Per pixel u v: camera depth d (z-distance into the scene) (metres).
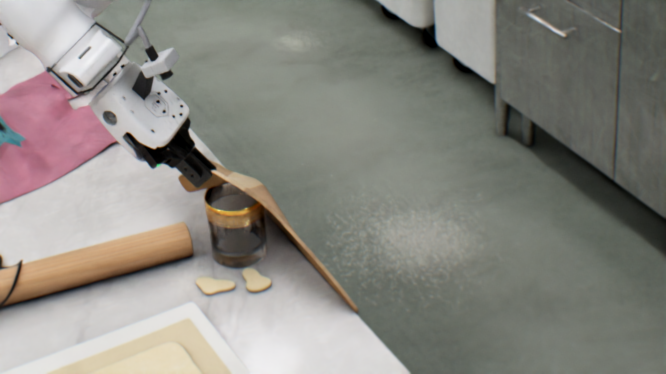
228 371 1.567
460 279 3.021
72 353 1.624
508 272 3.024
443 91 3.749
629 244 3.064
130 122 1.700
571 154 3.410
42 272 1.727
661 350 2.744
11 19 1.709
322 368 1.573
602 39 2.967
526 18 3.229
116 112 1.703
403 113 3.669
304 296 1.694
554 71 3.175
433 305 2.952
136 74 1.749
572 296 2.927
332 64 3.948
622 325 2.826
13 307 1.733
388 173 3.423
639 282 2.942
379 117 3.664
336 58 3.977
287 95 3.818
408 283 3.028
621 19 2.890
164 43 4.171
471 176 3.373
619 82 2.949
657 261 2.999
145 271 1.773
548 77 3.206
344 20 4.184
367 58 3.958
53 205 1.930
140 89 1.719
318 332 1.630
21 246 1.850
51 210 1.920
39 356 1.643
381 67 3.903
